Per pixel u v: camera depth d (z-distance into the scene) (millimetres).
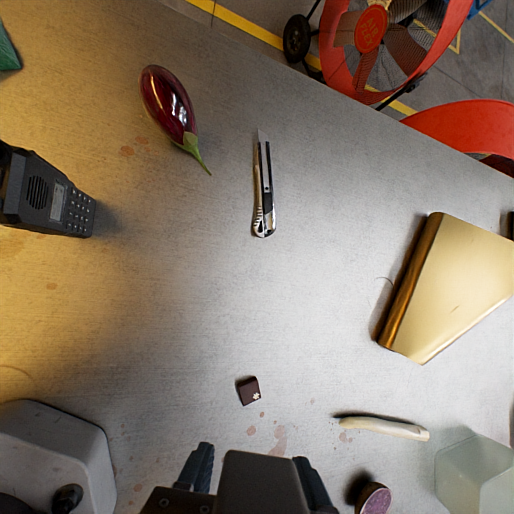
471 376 468
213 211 290
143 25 267
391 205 399
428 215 432
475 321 356
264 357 310
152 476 260
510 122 789
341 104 366
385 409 384
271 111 322
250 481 72
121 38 258
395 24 976
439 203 444
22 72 227
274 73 325
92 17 249
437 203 442
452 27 881
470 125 795
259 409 306
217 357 288
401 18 974
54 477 192
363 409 368
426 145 435
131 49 262
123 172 256
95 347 244
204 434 281
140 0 266
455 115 817
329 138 356
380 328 384
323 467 339
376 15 948
